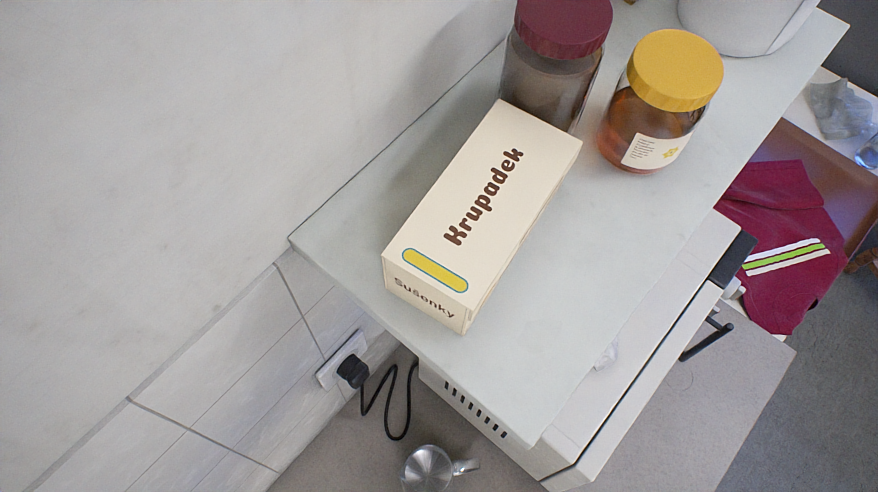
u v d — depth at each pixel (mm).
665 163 533
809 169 1477
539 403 459
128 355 437
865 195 1450
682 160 560
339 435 1019
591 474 762
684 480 1008
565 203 536
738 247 909
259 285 516
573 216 530
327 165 494
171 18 289
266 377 664
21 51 244
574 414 792
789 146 1505
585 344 480
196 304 467
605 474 1007
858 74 1614
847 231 1406
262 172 427
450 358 471
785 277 1349
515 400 459
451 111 575
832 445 1924
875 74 1585
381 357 1037
